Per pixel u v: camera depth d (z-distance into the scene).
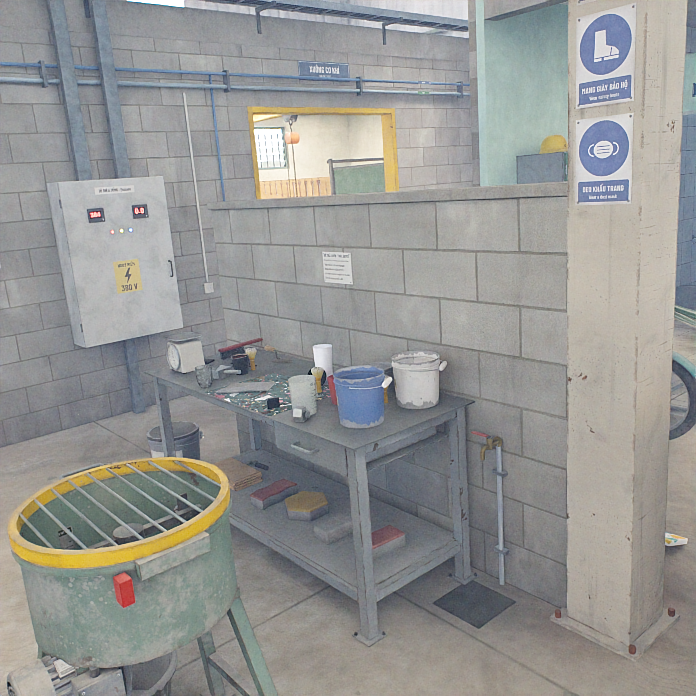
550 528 2.667
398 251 2.981
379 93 6.923
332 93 6.545
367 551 2.534
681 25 2.097
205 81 5.693
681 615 2.621
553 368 2.502
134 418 5.468
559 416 2.526
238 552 3.321
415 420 2.608
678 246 7.712
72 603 1.583
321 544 2.974
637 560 2.403
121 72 5.240
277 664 2.522
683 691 2.249
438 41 7.357
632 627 2.450
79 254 4.963
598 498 2.420
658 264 2.210
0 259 4.868
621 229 2.148
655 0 1.980
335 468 2.538
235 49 5.831
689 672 2.329
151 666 2.420
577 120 2.181
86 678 1.614
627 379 2.240
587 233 2.239
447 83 7.449
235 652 2.605
